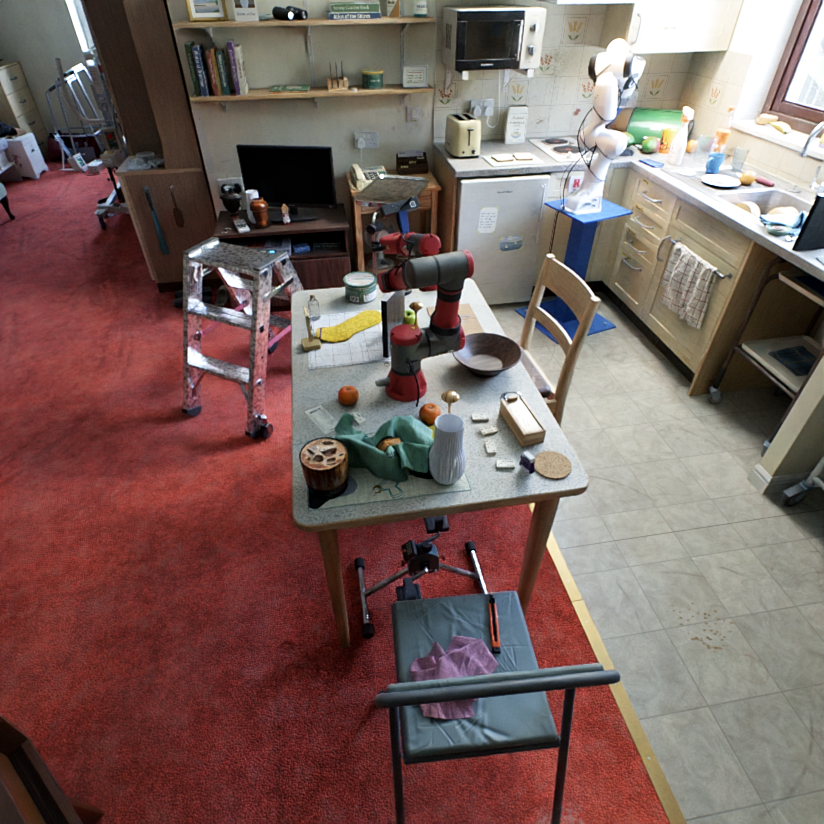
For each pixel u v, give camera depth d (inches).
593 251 133.32
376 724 62.78
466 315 77.87
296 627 72.07
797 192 101.69
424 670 48.42
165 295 145.54
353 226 140.38
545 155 123.41
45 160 249.37
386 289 60.15
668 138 121.58
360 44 117.52
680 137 113.61
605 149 105.85
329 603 74.75
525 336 90.78
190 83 116.90
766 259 91.44
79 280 152.93
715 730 61.97
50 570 79.18
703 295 99.49
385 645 70.07
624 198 124.68
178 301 139.31
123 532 84.43
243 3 104.86
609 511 86.90
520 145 130.42
